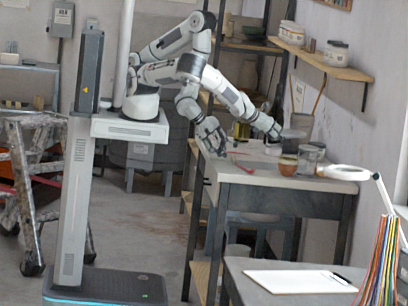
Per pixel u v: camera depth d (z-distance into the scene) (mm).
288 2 6848
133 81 4588
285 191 4770
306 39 6208
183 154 8092
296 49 5729
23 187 5887
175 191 8332
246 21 7484
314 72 5921
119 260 6364
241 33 7495
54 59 8684
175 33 4887
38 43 8648
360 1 5098
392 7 4569
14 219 6525
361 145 4836
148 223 7284
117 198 7880
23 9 8588
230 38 6971
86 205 4824
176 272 6265
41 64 8432
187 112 4890
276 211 4782
